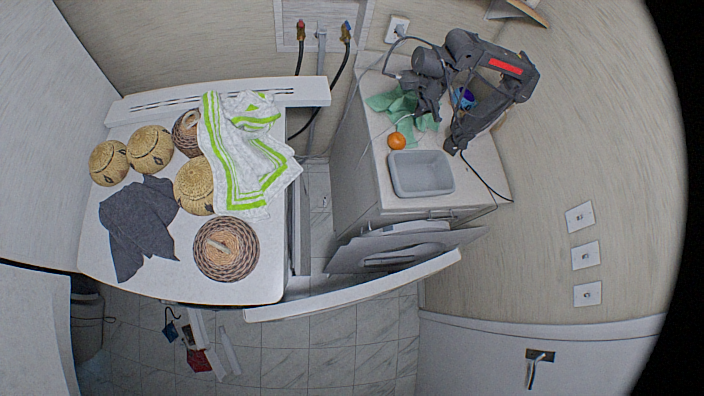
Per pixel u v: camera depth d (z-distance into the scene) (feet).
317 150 5.082
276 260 1.796
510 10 1.196
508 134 2.021
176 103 2.508
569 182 1.080
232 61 2.864
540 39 1.097
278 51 2.699
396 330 4.027
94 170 1.845
